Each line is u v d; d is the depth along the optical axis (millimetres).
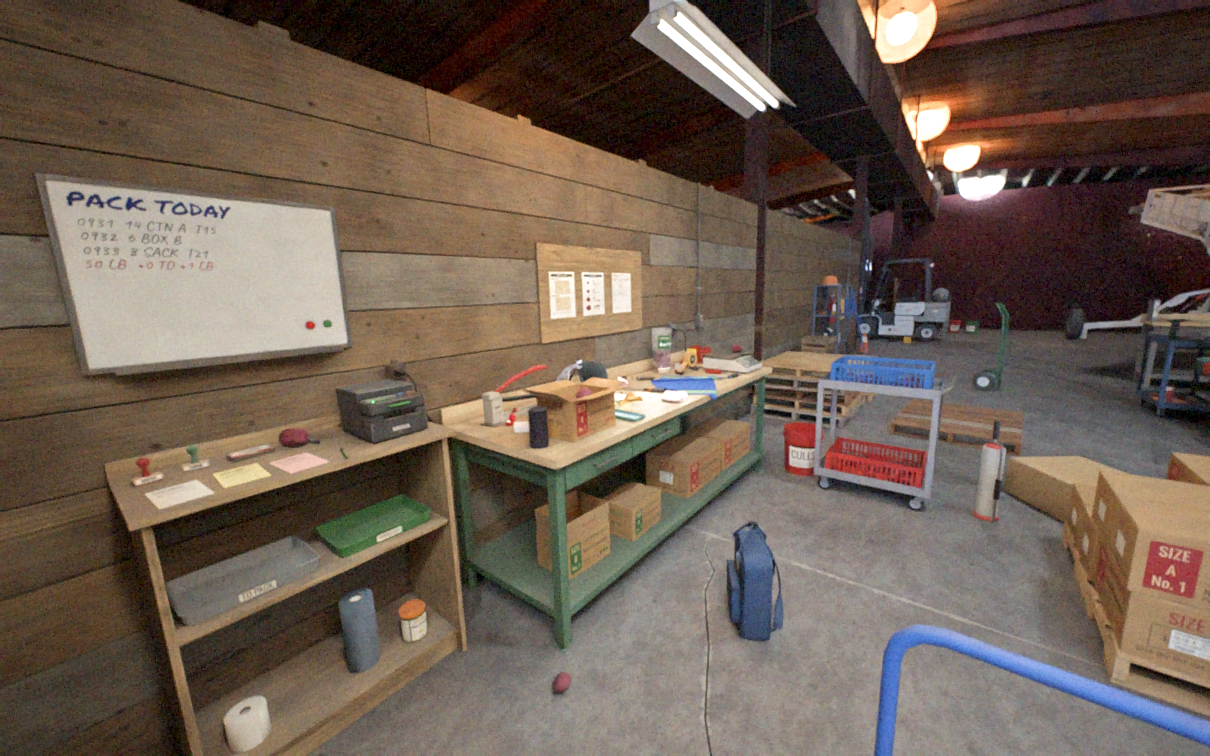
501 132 2352
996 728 1557
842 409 4797
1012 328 13911
